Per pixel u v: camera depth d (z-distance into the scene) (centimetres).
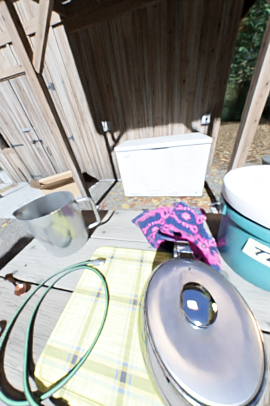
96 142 235.9
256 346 10.1
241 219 20.5
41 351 21.0
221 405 8.3
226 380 9.0
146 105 187.7
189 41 146.6
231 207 22.7
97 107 201.7
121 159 171.2
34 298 28.0
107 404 16.1
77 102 204.6
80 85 191.0
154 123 200.2
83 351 20.2
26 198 256.6
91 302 25.7
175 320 12.1
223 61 149.1
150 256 32.6
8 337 23.0
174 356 10.1
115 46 160.6
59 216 29.8
